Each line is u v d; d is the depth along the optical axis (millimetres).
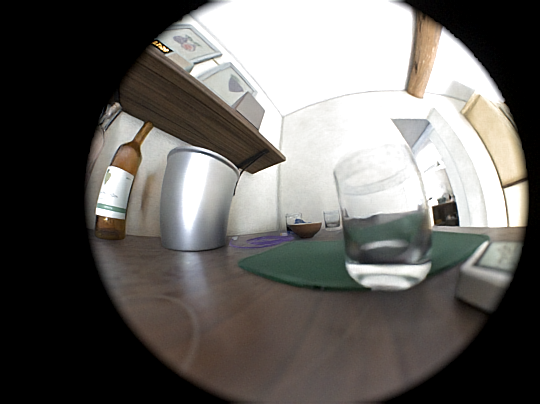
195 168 122
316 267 94
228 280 61
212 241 145
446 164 508
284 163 875
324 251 149
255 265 98
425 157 1994
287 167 851
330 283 62
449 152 419
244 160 432
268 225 657
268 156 436
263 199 655
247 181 543
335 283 61
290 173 823
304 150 821
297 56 383
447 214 1030
